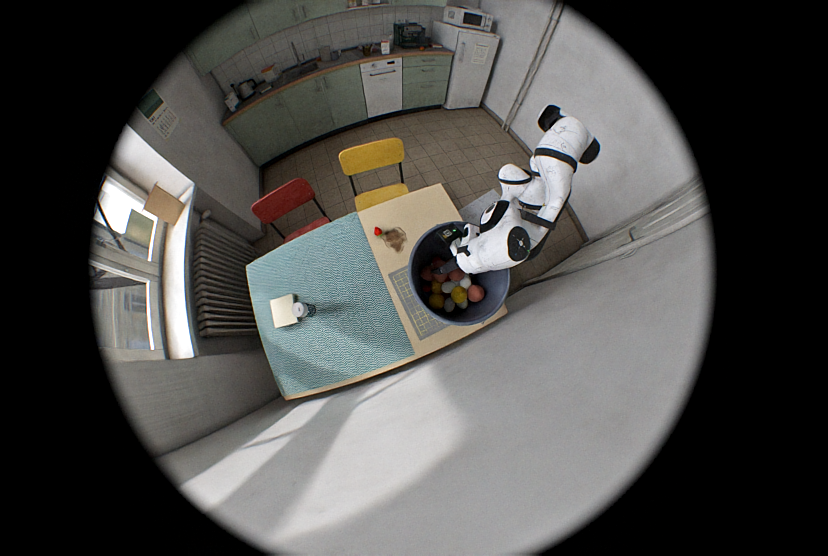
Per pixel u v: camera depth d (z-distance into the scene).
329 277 0.815
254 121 1.221
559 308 0.553
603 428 0.090
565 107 1.060
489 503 0.089
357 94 1.506
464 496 0.112
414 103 1.858
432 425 0.299
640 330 0.162
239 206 1.289
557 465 0.092
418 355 0.745
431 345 0.754
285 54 0.956
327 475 0.201
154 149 0.321
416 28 0.943
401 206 0.890
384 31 1.089
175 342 0.507
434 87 1.677
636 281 0.288
